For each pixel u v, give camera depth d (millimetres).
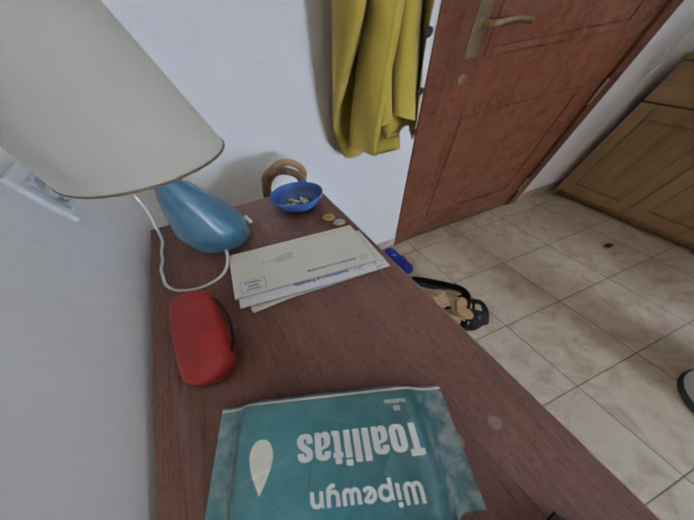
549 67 774
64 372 211
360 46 432
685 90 969
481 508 171
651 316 1021
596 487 187
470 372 250
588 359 932
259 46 460
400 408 194
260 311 322
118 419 231
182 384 267
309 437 185
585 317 1044
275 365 272
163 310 337
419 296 316
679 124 1025
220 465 199
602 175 1340
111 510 187
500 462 202
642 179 1213
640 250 1255
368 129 545
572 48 746
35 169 207
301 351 280
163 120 210
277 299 329
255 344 291
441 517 153
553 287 1155
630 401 833
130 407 248
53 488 166
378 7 373
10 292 208
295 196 483
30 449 166
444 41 575
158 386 268
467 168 1074
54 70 158
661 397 832
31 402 180
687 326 981
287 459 177
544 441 208
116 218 417
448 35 567
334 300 323
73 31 156
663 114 1047
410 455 173
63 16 151
